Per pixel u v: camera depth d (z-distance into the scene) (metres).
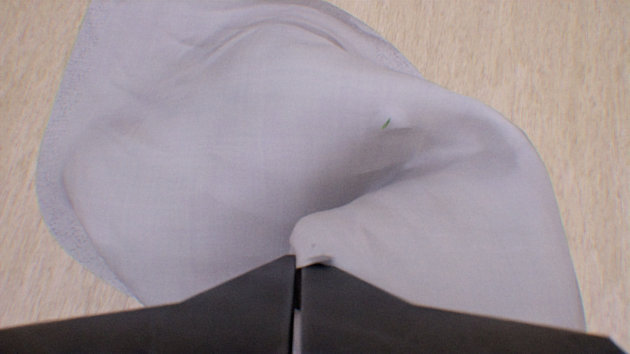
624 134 0.205
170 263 0.165
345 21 0.218
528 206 0.122
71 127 0.215
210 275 0.168
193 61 0.206
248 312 0.057
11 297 0.199
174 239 0.164
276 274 0.080
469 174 0.132
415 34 0.224
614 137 0.205
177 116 0.173
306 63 0.146
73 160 0.194
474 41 0.221
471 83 0.215
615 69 0.214
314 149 0.151
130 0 0.236
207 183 0.161
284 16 0.191
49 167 0.210
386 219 0.104
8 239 0.206
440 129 0.152
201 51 0.209
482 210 0.116
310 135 0.149
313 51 0.149
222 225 0.163
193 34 0.226
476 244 0.108
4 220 0.209
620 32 0.219
